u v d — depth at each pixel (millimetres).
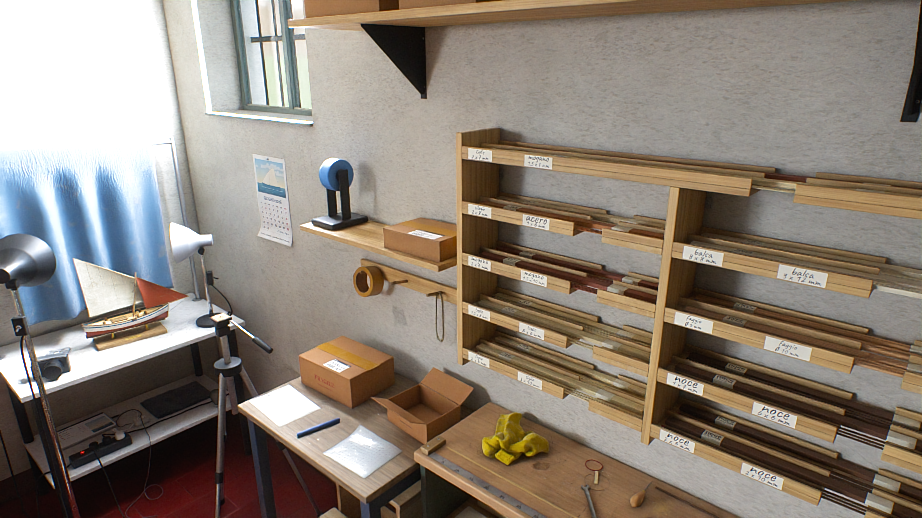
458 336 1625
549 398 1671
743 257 1059
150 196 2612
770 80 1100
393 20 1383
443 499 1717
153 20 2605
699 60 1175
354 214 1997
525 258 1491
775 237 1164
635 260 1381
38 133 2377
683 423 1294
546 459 1565
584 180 1418
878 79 993
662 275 1173
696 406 1358
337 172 1881
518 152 1334
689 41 1179
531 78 1446
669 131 1251
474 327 1649
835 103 1042
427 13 1280
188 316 2709
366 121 1899
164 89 2702
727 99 1159
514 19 1369
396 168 1859
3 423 2503
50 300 2392
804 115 1078
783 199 1137
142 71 2616
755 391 1158
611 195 1380
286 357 2682
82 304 2508
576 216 1359
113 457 2428
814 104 1063
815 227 1112
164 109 2720
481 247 1584
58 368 2154
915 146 982
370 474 1600
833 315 1129
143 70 2618
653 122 1269
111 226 2526
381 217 1971
